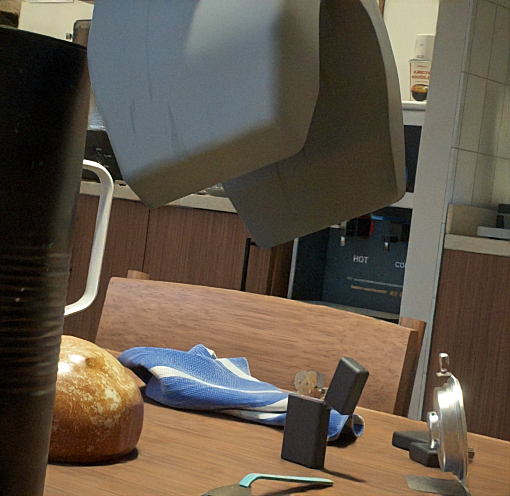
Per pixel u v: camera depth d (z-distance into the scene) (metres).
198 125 0.438
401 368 1.243
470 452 0.899
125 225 3.296
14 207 0.473
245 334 1.394
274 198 0.525
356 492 0.755
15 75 0.468
